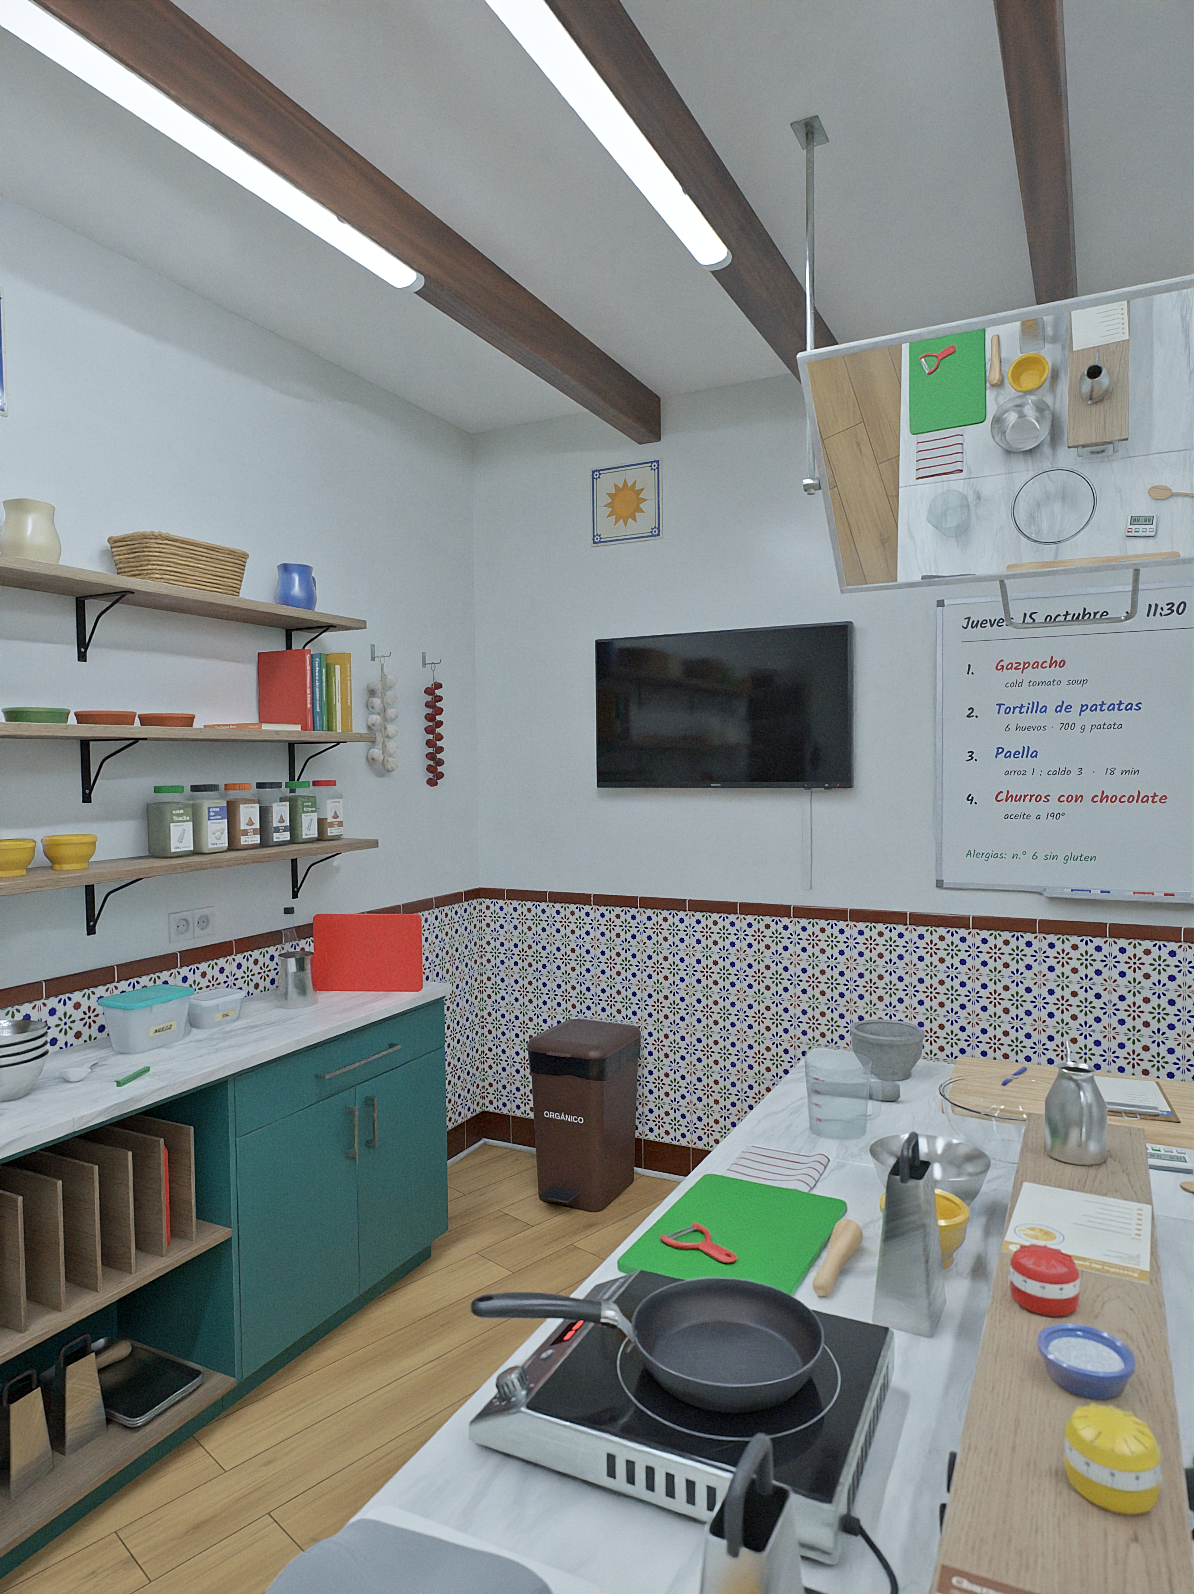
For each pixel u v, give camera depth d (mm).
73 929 2521
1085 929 3121
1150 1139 1798
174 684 2788
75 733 2248
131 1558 2016
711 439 3623
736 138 2161
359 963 3066
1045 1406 871
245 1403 2501
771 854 3587
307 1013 2809
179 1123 2349
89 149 2174
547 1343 1140
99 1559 2014
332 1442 2354
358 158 2198
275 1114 2519
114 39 1656
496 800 4109
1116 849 3074
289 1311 2569
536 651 3993
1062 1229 1191
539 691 3995
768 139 2166
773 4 1778
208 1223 2425
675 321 3061
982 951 3269
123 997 2475
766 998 3612
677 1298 1128
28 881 2152
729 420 3589
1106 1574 691
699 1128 3753
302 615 2924
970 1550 714
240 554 2718
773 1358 1053
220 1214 2411
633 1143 3760
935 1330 1219
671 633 3726
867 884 3437
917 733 3340
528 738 4027
